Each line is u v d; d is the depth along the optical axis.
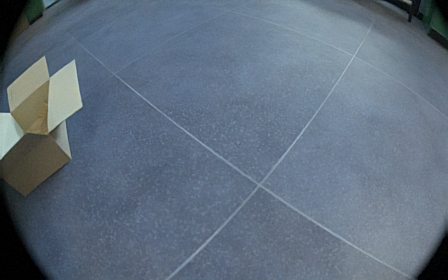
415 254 0.255
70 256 0.295
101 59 0.751
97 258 0.304
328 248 0.314
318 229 0.339
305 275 0.288
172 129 0.500
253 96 0.554
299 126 0.488
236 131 0.488
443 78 0.626
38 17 2.404
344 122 0.488
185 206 0.384
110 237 0.337
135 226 0.356
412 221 0.306
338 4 1.062
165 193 0.401
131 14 1.065
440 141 0.421
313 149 0.447
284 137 0.471
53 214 0.352
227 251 0.328
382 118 0.490
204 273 0.303
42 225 0.328
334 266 0.289
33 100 0.508
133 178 0.422
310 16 0.894
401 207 0.334
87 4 1.649
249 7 0.961
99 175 0.425
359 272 0.270
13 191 0.373
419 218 0.305
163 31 0.838
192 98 0.561
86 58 0.782
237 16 0.887
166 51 0.724
